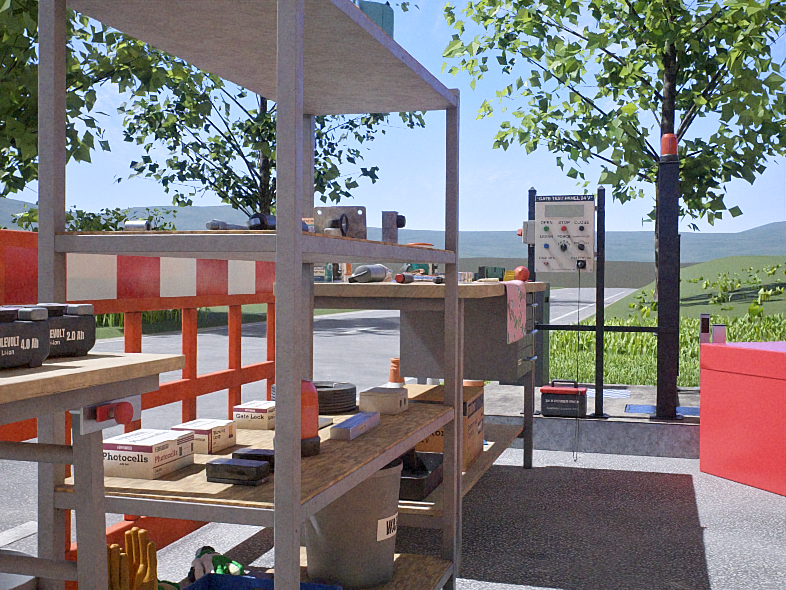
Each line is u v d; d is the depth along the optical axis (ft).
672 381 15.718
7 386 2.835
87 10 5.318
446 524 8.360
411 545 10.161
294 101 4.617
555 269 15.738
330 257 5.981
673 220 15.684
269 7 5.232
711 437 13.895
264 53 6.318
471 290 8.862
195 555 9.547
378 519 7.569
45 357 3.380
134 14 5.392
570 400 15.724
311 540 7.668
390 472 7.600
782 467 12.582
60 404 3.193
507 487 12.994
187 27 5.668
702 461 14.085
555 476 13.735
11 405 2.951
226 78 7.131
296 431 4.675
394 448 6.447
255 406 7.070
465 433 10.886
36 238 6.996
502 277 13.417
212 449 6.054
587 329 16.030
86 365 3.418
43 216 5.030
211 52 6.300
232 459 5.297
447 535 8.358
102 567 3.711
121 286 8.108
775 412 12.697
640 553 9.928
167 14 5.387
